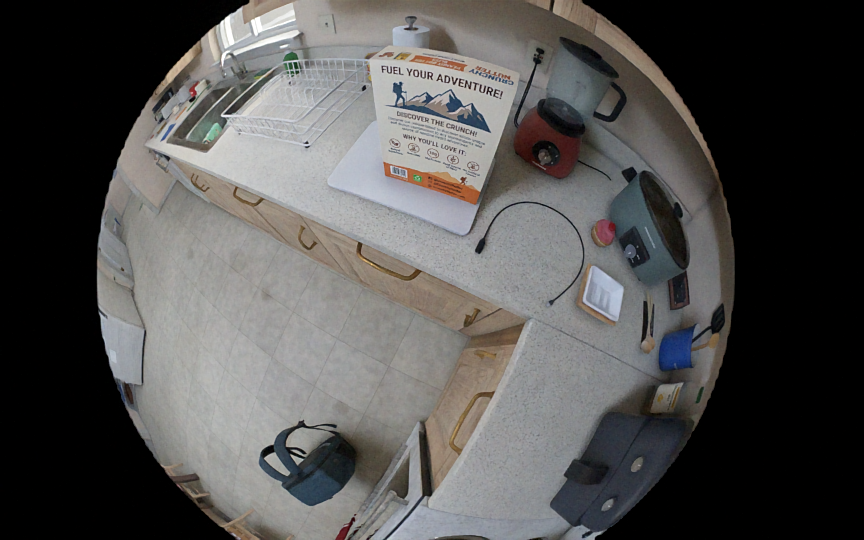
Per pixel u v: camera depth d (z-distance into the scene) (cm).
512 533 33.1
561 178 58.3
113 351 53.9
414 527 35.7
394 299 126.8
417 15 46.0
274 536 80.8
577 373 45.2
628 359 45.3
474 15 40.1
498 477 39.2
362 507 88.7
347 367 132.0
